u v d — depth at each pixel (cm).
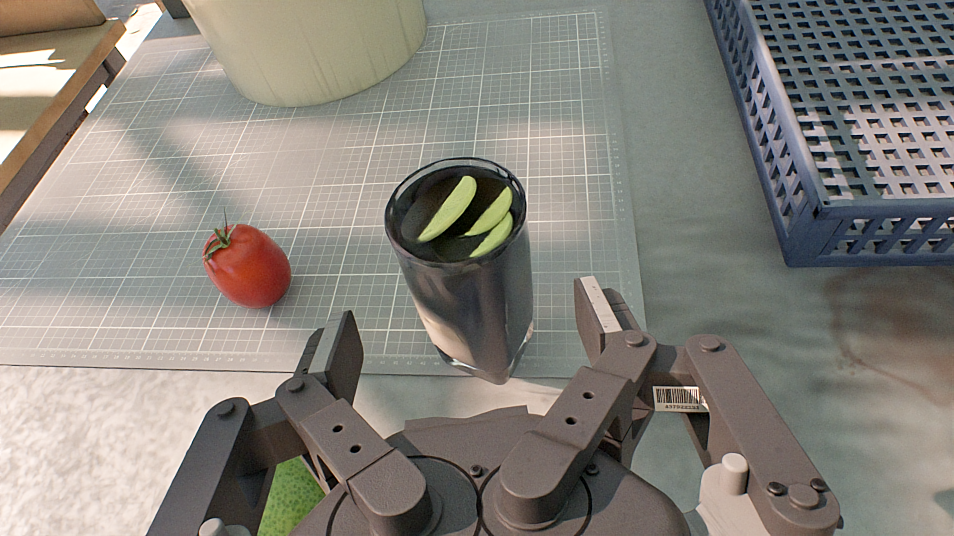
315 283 42.1
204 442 13.2
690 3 57.0
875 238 33.9
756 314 35.7
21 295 46.0
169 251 46.4
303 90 53.9
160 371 39.8
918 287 35.1
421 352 37.3
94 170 54.6
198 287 43.6
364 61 53.4
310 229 45.5
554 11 59.2
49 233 50.1
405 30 55.4
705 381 12.6
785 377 33.0
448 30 60.0
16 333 43.6
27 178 67.7
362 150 50.4
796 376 33.0
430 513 10.3
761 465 10.3
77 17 77.5
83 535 33.5
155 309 42.9
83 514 34.3
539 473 10.0
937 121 42.3
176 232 47.6
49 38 78.7
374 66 54.5
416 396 35.8
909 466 29.2
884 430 30.5
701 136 45.6
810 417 31.5
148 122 58.2
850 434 30.6
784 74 48.6
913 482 28.7
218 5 47.1
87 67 73.6
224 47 51.8
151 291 44.1
